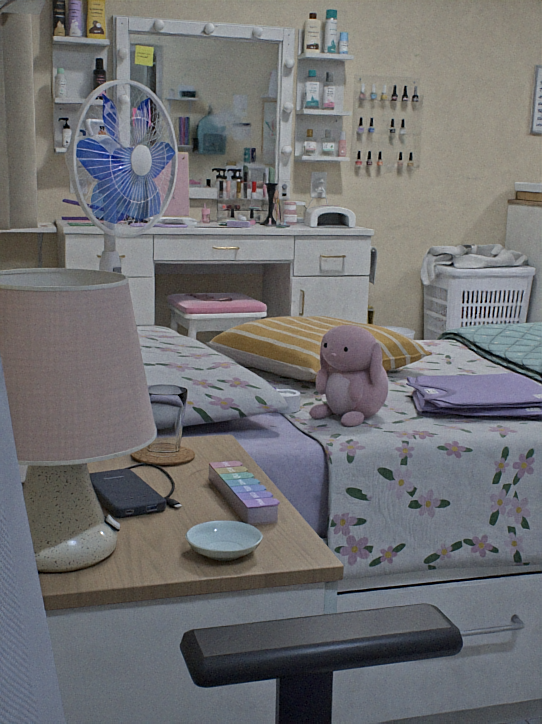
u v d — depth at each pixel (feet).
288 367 6.760
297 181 14.343
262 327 7.191
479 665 5.701
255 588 3.283
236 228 12.691
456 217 15.210
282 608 3.343
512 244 15.271
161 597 3.189
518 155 15.289
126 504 3.742
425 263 14.639
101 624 3.162
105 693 3.219
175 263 13.998
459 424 5.891
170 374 5.583
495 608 5.647
